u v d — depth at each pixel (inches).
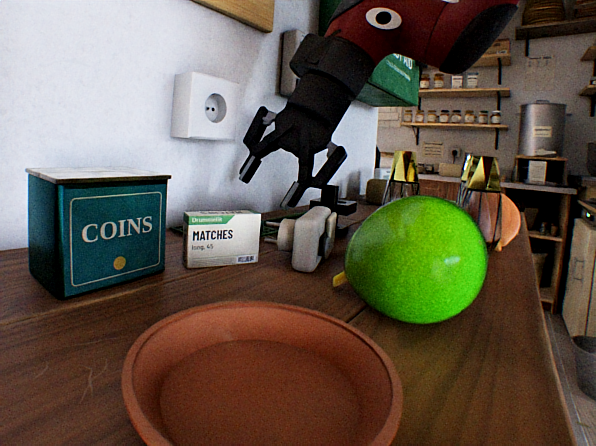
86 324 7.40
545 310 75.79
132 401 4.23
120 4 14.36
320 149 17.05
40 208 8.89
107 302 8.66
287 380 5.93
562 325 68.73
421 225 7.57
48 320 7.30
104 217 9.28
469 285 7.03
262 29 21.46
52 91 12.49
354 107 33.55
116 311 8.25
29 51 11.65
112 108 14.60
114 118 14.71
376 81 24.75
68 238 8.39
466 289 7.03
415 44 15.52
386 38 15.94
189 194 18.37
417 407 5.38
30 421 4.49
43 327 6.97
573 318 59.60
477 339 7.62
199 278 11.12
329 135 16.58
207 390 5.50
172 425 4.60
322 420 4.91
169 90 16.89
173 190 17.53
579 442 39.41
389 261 7.68
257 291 10.44
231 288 10.53
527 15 90.83
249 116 21.67
